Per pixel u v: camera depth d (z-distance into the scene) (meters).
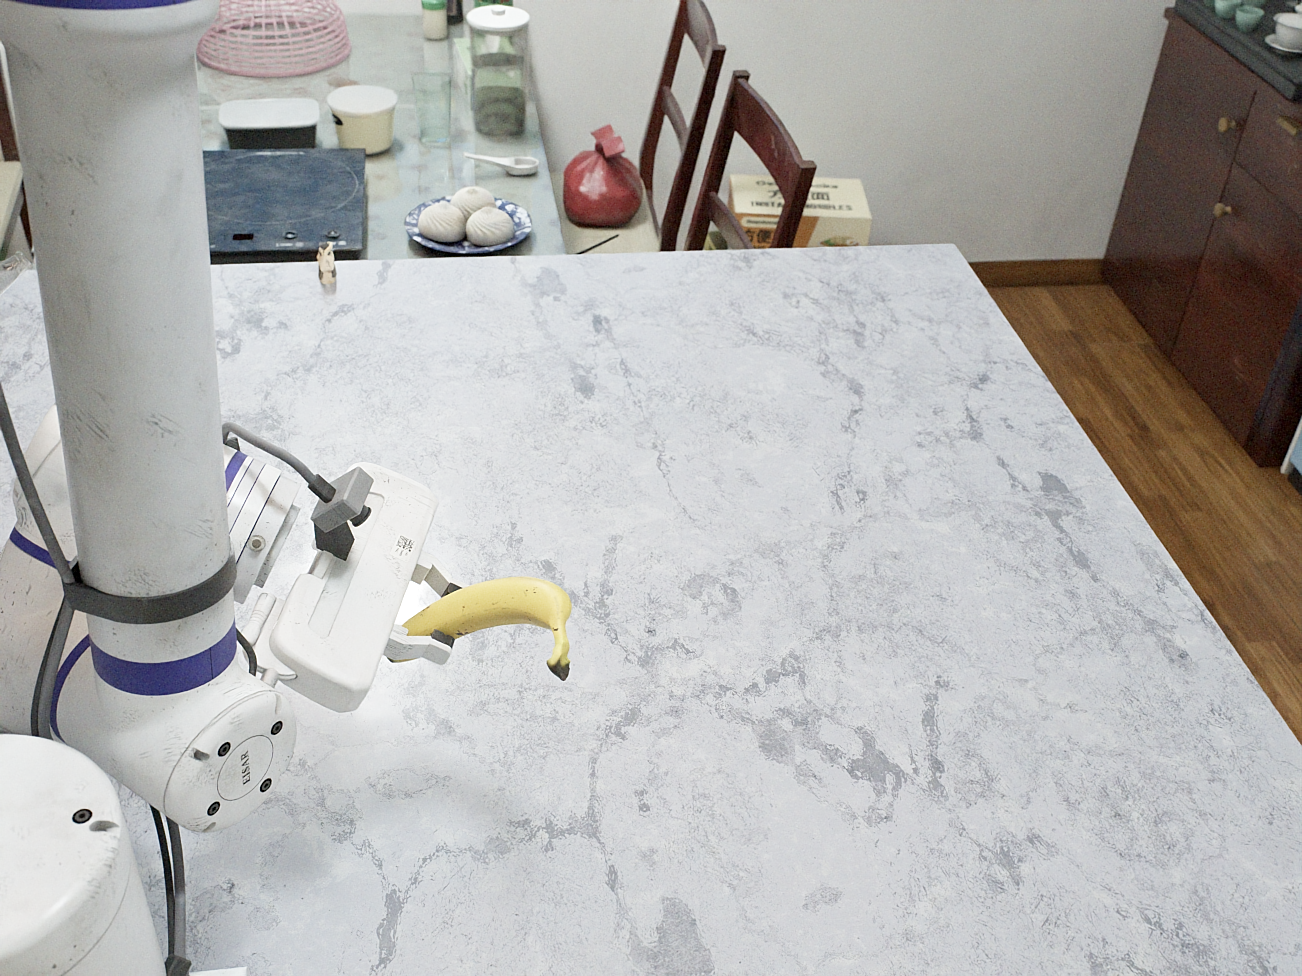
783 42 3.236
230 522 0.936
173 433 0.754
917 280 1.892
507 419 1.580
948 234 3.615
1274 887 1.114
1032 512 1.491
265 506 0.950
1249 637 2.670
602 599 1.346
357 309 1.757
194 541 0.798
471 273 1.845
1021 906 1.087
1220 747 1.232
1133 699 1.274
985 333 1.788
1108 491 1.528
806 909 1.075
